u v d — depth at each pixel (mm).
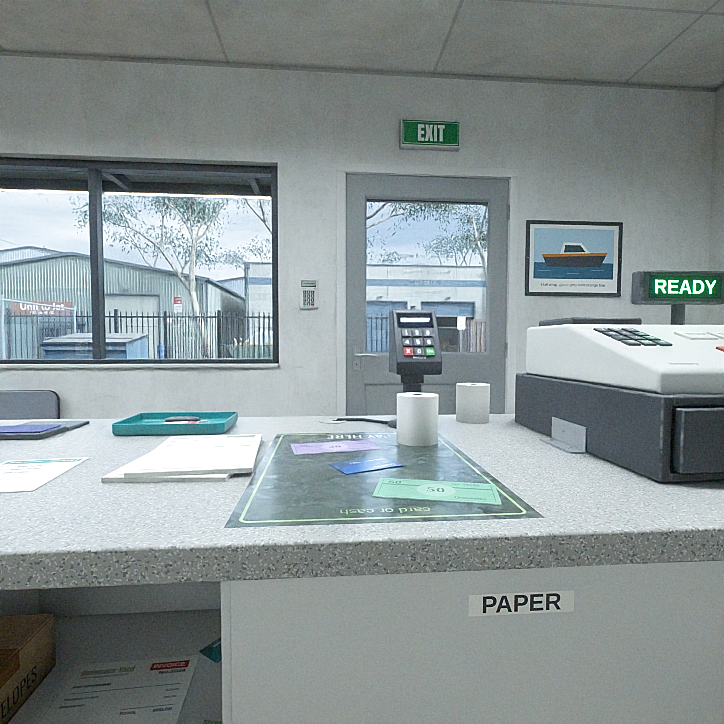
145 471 530
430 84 2631
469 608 400
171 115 2520
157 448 647
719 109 2748
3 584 350
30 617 788
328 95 2586
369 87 2603
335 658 393
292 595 387
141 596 964
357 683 396
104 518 417
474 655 403
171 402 2594
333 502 460
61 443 731
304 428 865
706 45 2378
